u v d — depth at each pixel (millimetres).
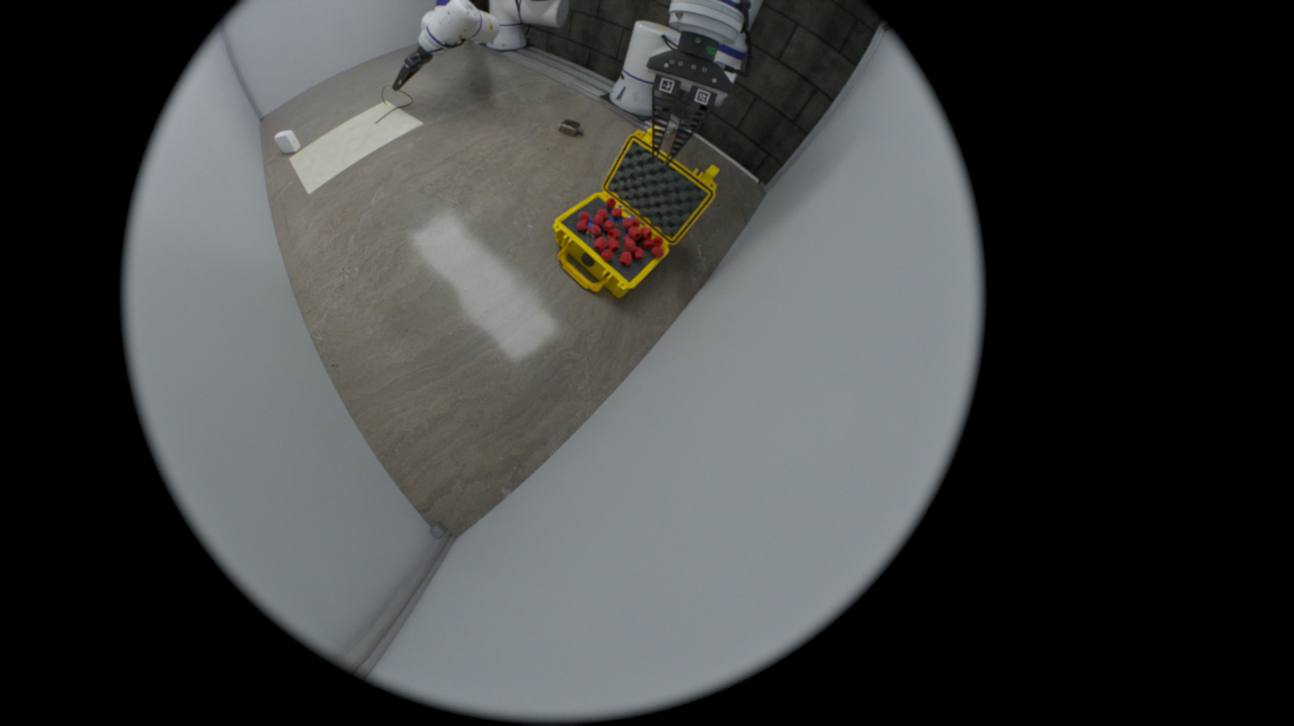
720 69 268
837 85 596
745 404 123
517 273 557
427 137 731
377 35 961
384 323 484
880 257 86
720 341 230
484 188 652
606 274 517
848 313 92
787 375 108
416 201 618
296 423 257
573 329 517
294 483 184
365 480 305
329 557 147
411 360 461
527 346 495
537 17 863
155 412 60
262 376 246
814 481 53
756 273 284
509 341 495
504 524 259
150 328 85
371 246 553
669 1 805
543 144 749
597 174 711
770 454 80
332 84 920
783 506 56
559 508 199
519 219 618
